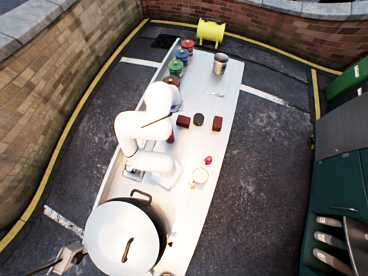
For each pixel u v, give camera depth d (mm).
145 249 442
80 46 1658
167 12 2462
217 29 2020
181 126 927
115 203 501
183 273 667
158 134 425
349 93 1644
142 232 461
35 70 1259
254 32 2312
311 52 2177
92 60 1978
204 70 1078
